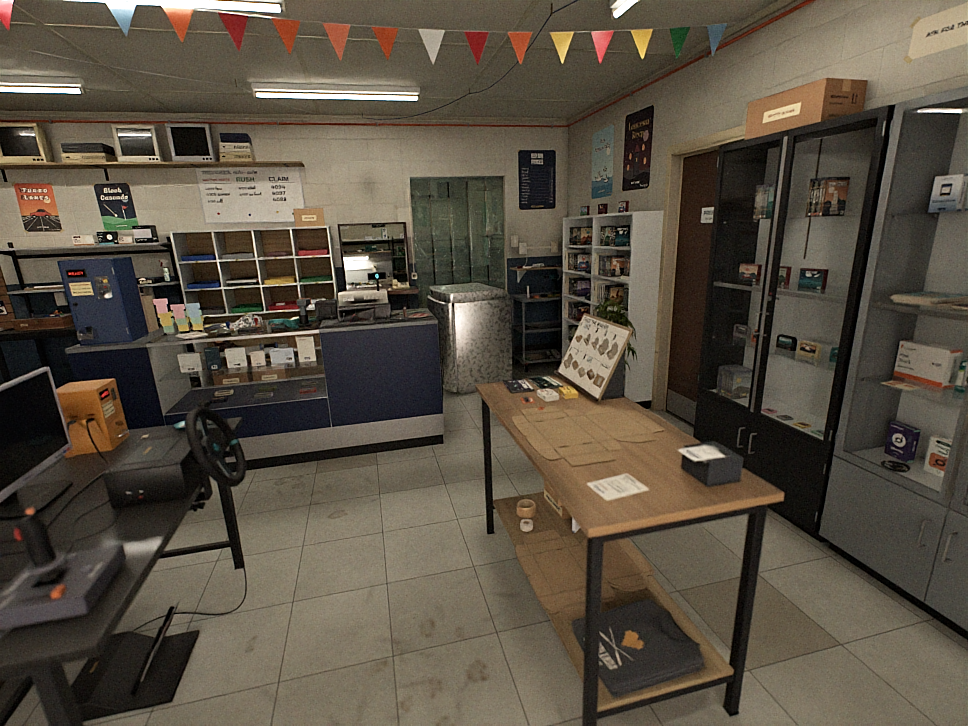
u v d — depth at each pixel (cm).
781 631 183.9
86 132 415.9
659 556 227.9
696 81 319.6
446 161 491.2
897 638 178.9
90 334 285.4
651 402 407.2
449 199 1012.0
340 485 304.0
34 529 104.7
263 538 253.3
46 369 163.7
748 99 279.7
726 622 189.0
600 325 217.4
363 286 528.0
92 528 136.7
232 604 208.3
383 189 483.9
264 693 167.0
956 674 164.1
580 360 223.0
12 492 143.1
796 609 194.0
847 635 181.1
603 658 151.0
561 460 152.9
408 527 257.9
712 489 133.1
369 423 339.5
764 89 268.6
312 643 186.8
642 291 379.2
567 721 153.6
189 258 429.5
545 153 512.5
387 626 193.4
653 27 280.2
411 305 520.4
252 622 198.1
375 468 324.3
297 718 157.9
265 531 259.3
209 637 191.5
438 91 391.3
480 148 495.8
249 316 332.2
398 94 395.4
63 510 146.6
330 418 332.4
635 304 380.7
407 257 505.3
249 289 477.1
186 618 201.6
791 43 249.6
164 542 130.7
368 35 275.8
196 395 341.6
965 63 180.9
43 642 98.0
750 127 245.0
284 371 477.0
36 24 244.9
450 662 176.2
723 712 154.5
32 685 159.2
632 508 125.6
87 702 158.0
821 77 235.8
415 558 233.2
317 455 337.5
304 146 457.7
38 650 96.1
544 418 186.3
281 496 293.8
